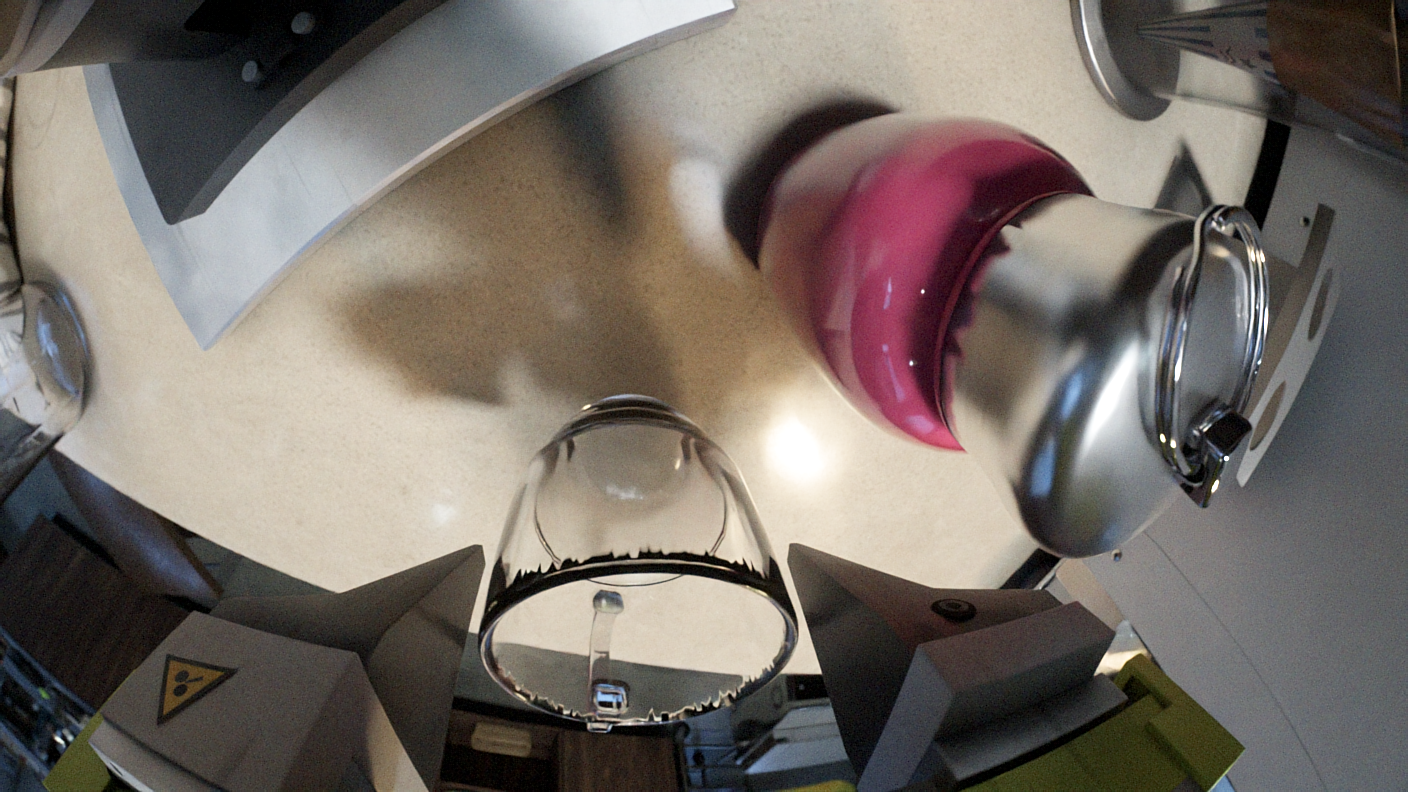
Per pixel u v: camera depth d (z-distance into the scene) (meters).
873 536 0.238
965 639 0.060
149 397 0.132
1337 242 0.065
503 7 0.087
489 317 0.150
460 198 0.128
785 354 0.174
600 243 0.144
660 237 0.145
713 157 0.134
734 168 0.137
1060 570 0.257
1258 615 0.118
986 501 0.241
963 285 0.064
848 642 0.083
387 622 0.061
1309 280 0.076
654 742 2.152
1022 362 0.051
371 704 0.050
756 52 0.117
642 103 0.122
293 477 0.169
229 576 0.919
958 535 0.253
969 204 0.065
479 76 0.096
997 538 0.264
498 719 1.924
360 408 0.159
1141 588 0.197
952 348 0.067
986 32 0.115
